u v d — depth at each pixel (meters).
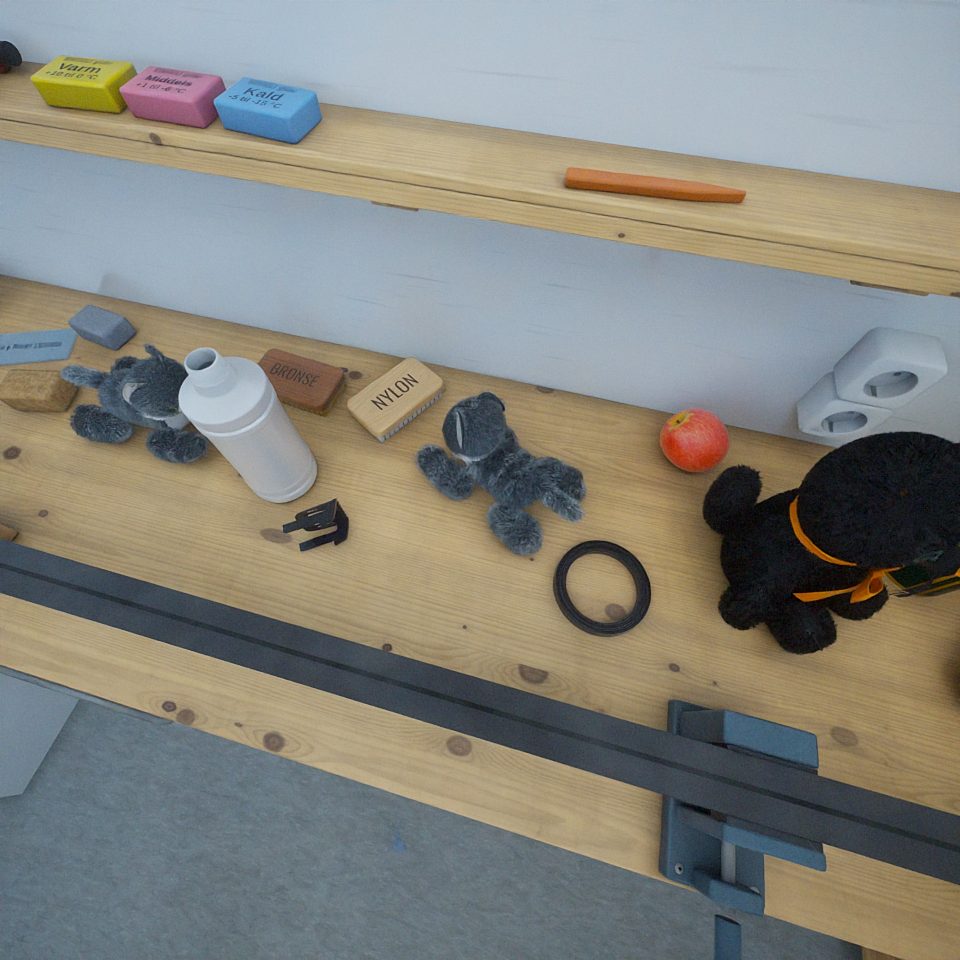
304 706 0.458
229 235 0.565
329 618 0.498
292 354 0.635
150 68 0.390
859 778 0.431
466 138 0.378
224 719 0.453
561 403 0.635
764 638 0.490
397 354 0.675
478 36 0.341
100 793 1.156
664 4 0.303
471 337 0.607
